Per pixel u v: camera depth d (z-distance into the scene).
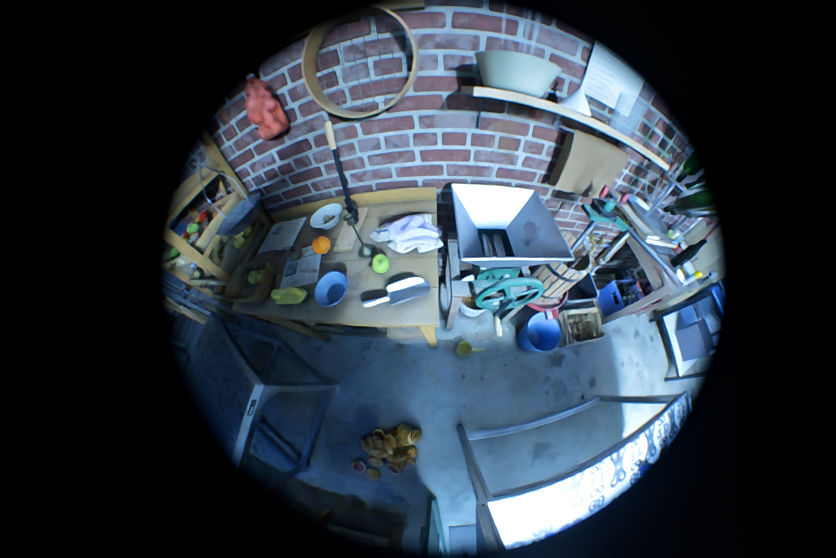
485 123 0.501
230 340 0.497
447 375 1.146
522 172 0.682
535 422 0.776
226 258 0.600
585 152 0.458
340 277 0.541
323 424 0.879
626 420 0.769
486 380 1.122
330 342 1.234
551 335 1.122
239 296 0.499
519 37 0.208
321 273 0.580
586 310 1.236
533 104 0.262
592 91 0.291
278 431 0.757
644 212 0.573
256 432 0.686
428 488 0.681
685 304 0.779
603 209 0.510
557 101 0.376
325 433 0.842
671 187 0.359
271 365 0.985
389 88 0.371
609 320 1.086
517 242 0.738
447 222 0.978
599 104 0.330
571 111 0.253
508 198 0.732
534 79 0.220
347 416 0.943
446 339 1.285
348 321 0.491
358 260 0.610
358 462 0.737
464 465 0.786
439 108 0.453
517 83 0.241
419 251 0.613
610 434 0.742
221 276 0.444
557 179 0.633
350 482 0.648
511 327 1.327
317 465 0.677
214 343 0.429
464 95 0.409
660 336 1.128
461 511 0.564
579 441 0.779
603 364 1.094
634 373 0.988
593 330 1.200
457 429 0.913
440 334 1.305
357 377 1.109
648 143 0.372
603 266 1.446
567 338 1.124
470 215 0.782
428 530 0.335
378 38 0.214
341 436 0.850
